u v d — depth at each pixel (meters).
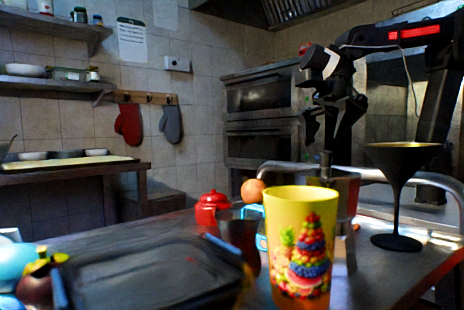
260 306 0.346
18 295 0.324
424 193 0.773
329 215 0.315
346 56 0.715
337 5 2.512
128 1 2.188
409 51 1.579
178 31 2.453
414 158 0.463
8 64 1.617
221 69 2.756
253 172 3.104
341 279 0.402
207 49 2.645
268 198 0.328
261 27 3.007
